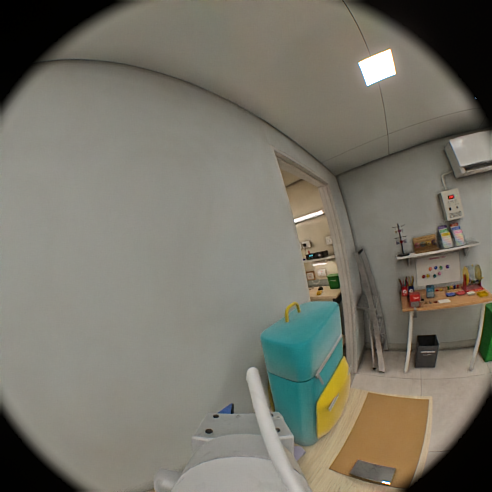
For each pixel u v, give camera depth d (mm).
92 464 124
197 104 493
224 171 530
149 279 334
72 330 213
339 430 311
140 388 270
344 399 338
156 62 342
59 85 166
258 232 592
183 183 421
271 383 360
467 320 759
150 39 240
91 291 252
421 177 1045
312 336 317
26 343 142
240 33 290
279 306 608
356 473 147
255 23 250
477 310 670
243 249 531
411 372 978
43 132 175
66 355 193
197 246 425
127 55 266
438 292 974
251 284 530
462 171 610
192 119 469
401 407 274
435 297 934
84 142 251
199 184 456
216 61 404
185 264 396
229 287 472
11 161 129
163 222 373
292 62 428
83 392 192
